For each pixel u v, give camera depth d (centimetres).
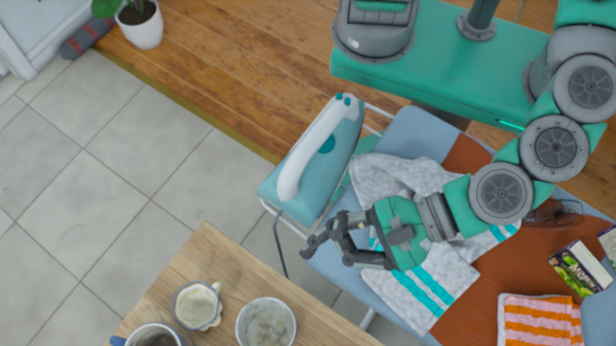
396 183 80.0
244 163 182.1
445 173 74.9
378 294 72.3
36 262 164.2
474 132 187.8
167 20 216.2
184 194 176.3
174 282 70.9
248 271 71.7
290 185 71.0
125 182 178.6
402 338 152.5
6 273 162.2
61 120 191.8
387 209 54.9
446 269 71.9
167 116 192.0
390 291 72.3
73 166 181.9
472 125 189.2
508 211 48.4
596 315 70.6
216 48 208.0
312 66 203.0
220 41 209.8
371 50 92.9
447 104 95.2
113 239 168.3
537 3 221.1
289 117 191.3
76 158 183.5
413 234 51.8
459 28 98.4
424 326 70.2
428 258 72.6
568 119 47.0
